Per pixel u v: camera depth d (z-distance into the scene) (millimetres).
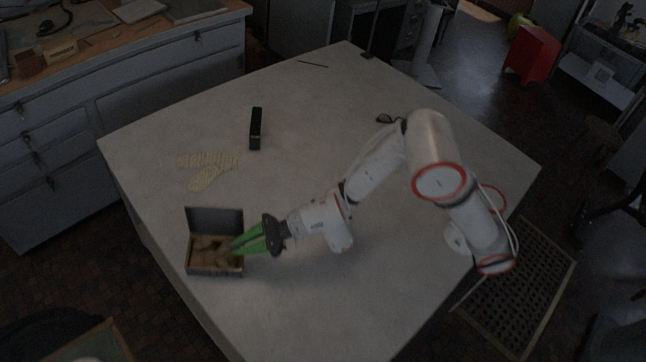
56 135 1433
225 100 1548
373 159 938
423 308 1005
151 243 1635
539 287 1957
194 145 1341
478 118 3088
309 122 1508
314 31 2860
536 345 1704
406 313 990
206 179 1232
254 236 987
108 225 1918
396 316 982
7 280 1553
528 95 3568
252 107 1412
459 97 3281
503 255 912
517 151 1567
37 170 1444
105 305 1599
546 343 1712
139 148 1297
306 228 940
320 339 915
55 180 1559
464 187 742
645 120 2335
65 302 1556
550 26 4409
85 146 1597
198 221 1005
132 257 1812
